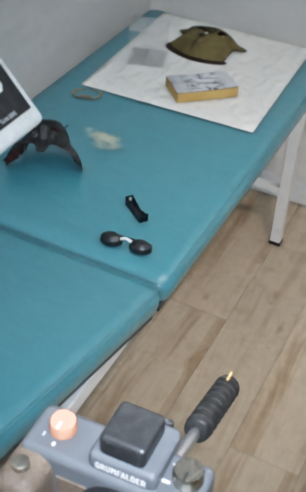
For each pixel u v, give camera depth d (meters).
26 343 1.384
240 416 2.245
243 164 2.021
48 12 2.283
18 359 1.339
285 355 2.434
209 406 0.791
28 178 1.915
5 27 2.118
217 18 2.784
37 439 0.546
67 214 1.820
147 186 1.919
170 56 2.441
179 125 2.145
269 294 2.638
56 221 1.799
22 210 1.821
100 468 0.524
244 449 2.161
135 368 2.357
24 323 1.438
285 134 2.189
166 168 1.984
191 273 2.694
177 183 1.937
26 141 1.894
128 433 0.508
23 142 1.893
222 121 2.166
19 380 1.290
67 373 1.340
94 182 1.918
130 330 1.537
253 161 2.042
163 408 2.250
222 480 2.083
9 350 1.357
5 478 0.528
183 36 2.464
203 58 2.420
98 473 0.529
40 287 1.563
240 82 2.341
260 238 2.861
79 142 2.048
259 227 2.910
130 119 2.153
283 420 2.244
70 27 2.418
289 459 2.145
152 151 2.039
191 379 2.338
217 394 0.814
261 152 2.078
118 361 2.374
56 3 2.306
